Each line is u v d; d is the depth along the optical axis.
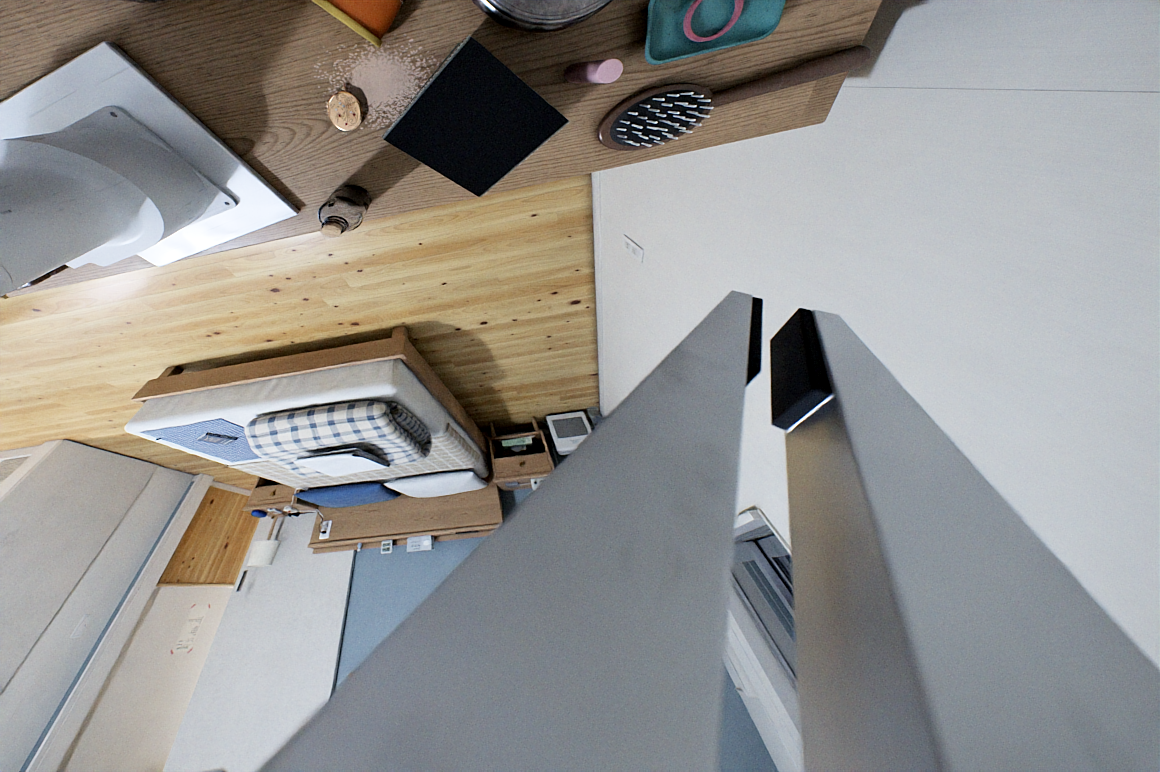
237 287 1.429
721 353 0.053
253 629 2.122
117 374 1.863
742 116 0.318
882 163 0.353
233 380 1.591
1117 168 0.228
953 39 0.278
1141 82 0.210
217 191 0.326
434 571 2.202
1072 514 0.305
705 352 0.053
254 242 0.391
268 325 1.628
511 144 0.255
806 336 0.058
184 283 1.393
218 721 1.822
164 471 3.003
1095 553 0.299
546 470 2.280
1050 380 0.290
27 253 0.198
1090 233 0.246
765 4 0.250
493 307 1.632
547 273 1.481
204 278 1.380
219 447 1.720
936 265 0.338
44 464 2.294
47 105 0.268
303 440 1.374
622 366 1.605
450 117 0.238
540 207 1.225
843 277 0.434
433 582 2.155
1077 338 0.268
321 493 2.299
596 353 2.011
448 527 2.286
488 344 1.868
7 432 2.308
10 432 2.311
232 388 1.589
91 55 0.247
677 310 0.892
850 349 0.055
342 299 1.524
